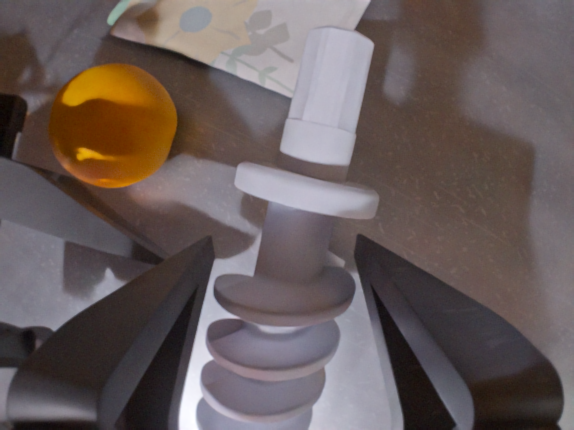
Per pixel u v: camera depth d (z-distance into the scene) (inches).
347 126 4.07
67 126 5.39
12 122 4.77
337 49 3.83
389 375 3.57
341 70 3.86
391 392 3.49
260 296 4.08
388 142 7.58
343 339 7.26
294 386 4.54
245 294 4.13
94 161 5.70
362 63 3.96
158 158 6.53
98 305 2.92
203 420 4.65
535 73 7.52
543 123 7.39
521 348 2.24
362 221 7.46
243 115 7.84
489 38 7.68
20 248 7.94
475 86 7.58
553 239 7.12
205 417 4.77
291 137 4.12
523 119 7.43
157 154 6.42
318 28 3.92
